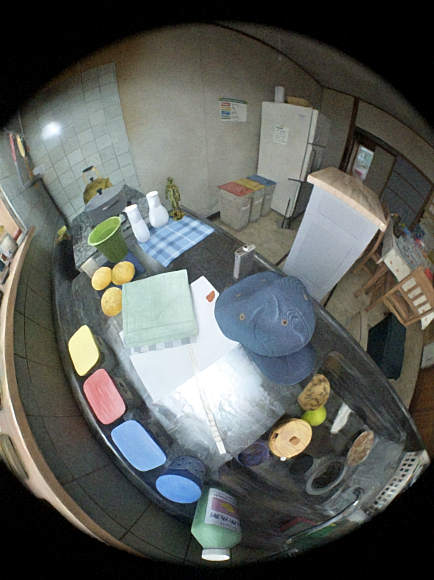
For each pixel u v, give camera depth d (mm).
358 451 216
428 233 810
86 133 360
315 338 319
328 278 944
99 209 433
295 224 1731
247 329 230
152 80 275
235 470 237
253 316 218
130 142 626
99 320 353
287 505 116
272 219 1765
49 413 92
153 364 305
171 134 757
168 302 364
